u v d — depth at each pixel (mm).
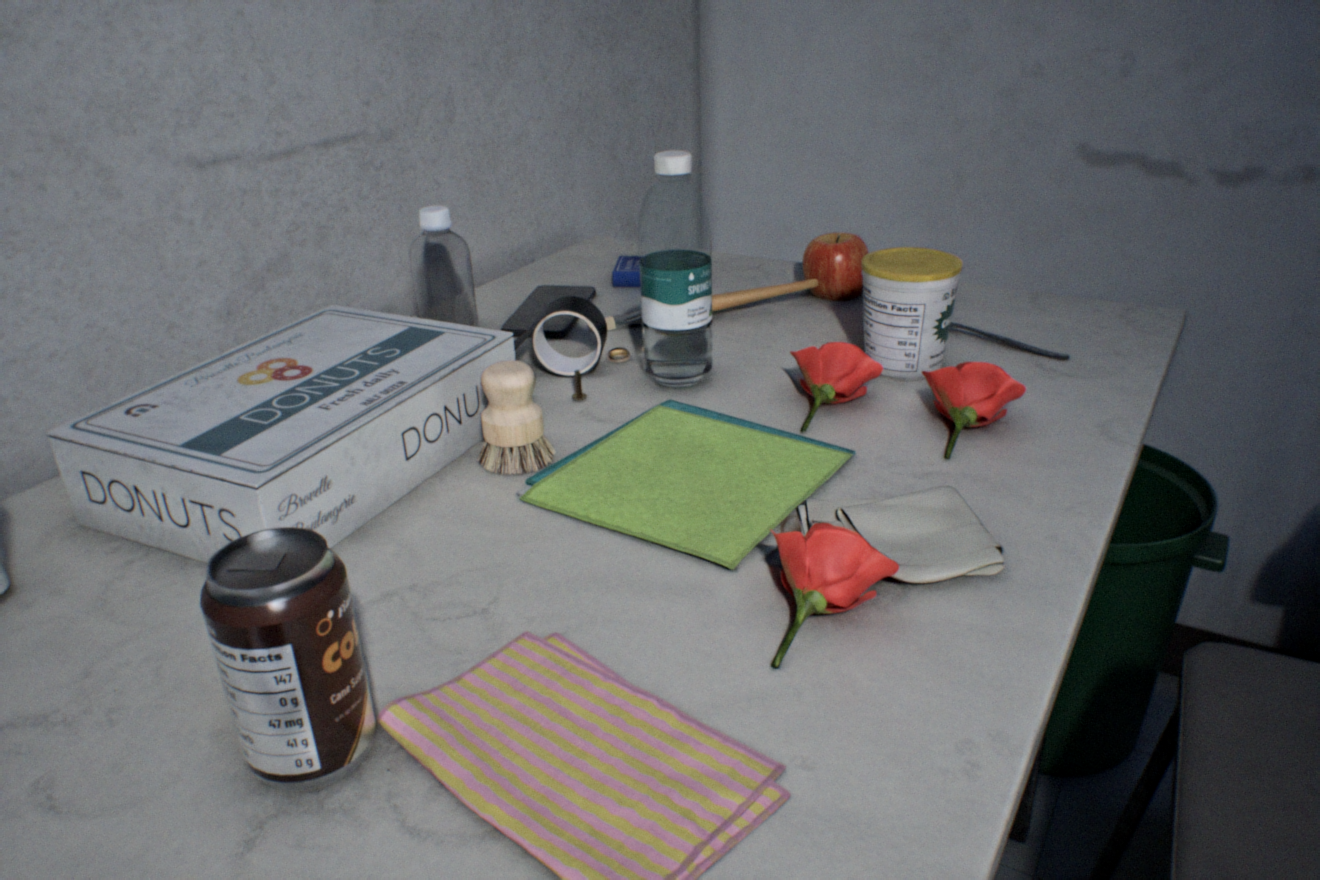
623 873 460
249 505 661
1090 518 735
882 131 1575
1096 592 1334
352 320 921
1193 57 1341
